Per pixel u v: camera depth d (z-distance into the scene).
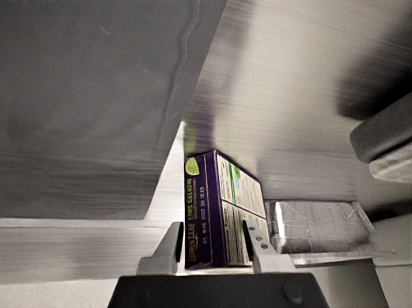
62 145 0.140
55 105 0.109
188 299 0.084
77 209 0.257
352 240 0.255
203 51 0.087
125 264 0.336
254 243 0.124
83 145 0.141
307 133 0.144
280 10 0.076
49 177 0.179
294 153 0.168
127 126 0.126
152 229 0.369
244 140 0.148
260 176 0.203
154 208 0.274
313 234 0.247
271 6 0.075
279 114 0.126
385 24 0.082
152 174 0.185
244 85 0.105
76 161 0.158
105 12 0.073
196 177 0.151
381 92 0.114
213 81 0.102
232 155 0.165
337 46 0.089
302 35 0.084
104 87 0.100
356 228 0.266
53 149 0.143
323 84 0.107
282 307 0.080
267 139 0.148
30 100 0.105
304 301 0.082
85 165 0.164
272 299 0.083
